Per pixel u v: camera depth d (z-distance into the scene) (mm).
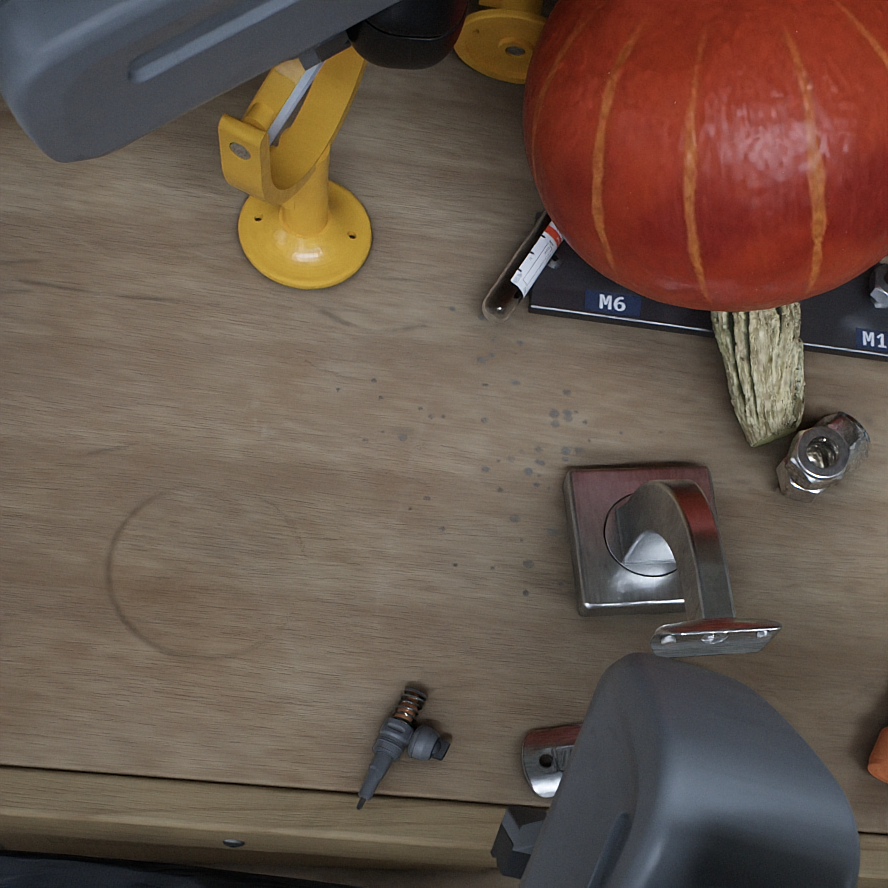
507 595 574
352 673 552
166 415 570
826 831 306
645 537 556
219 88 347
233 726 537
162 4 288
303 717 543
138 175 601
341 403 586
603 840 326
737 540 602
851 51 478
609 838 324
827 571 605
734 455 614
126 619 542
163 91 331
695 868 292
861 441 602
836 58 476
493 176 634
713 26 478
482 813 545
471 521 581
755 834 297
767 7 476
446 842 539
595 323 621
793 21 475
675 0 486
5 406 558
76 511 551
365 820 536
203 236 598
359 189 619
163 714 533
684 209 491
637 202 495
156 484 560
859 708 589
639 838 292
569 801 347
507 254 623
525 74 645
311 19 335
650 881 290
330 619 557
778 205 486
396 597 565
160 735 531
